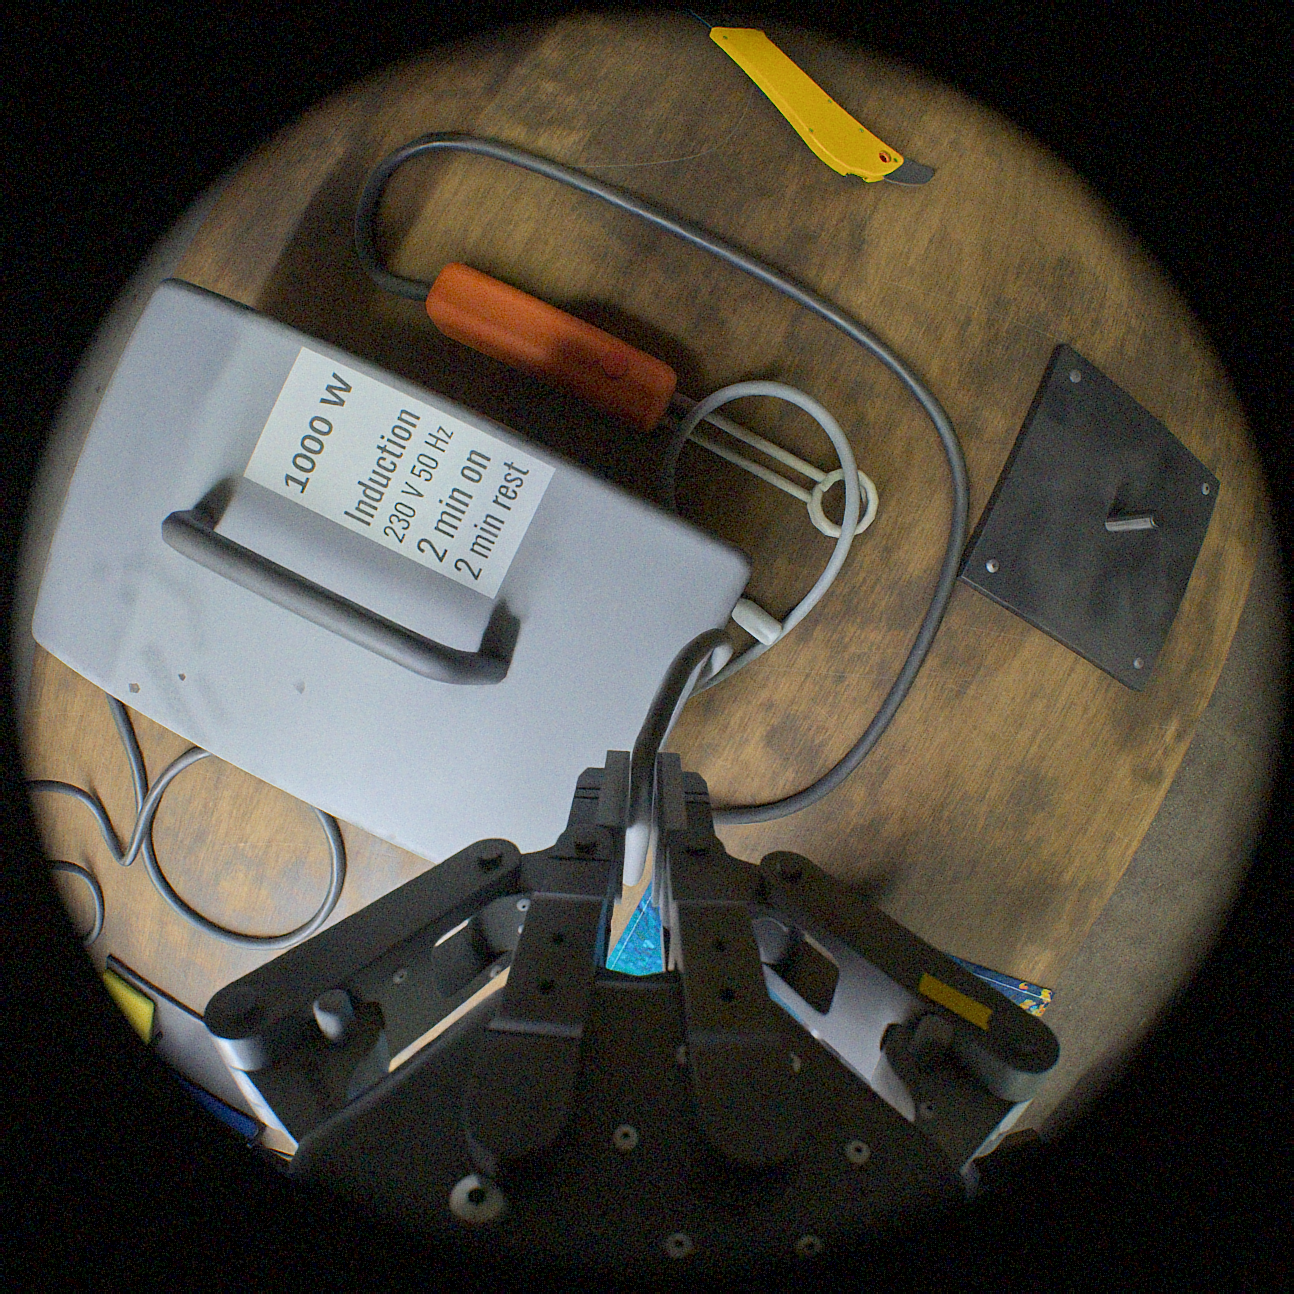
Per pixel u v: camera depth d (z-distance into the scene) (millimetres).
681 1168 57
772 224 288
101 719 292
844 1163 57
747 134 281
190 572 184
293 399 180
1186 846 1394
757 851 328
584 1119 61
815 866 109
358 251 266
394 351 282
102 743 293
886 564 314
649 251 286
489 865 105
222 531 184
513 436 189
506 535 191
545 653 197
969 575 308
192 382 177
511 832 203
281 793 304
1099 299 305
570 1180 55
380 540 188
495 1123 54
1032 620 314
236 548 160
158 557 183
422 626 192
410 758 197
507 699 197
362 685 193
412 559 189
